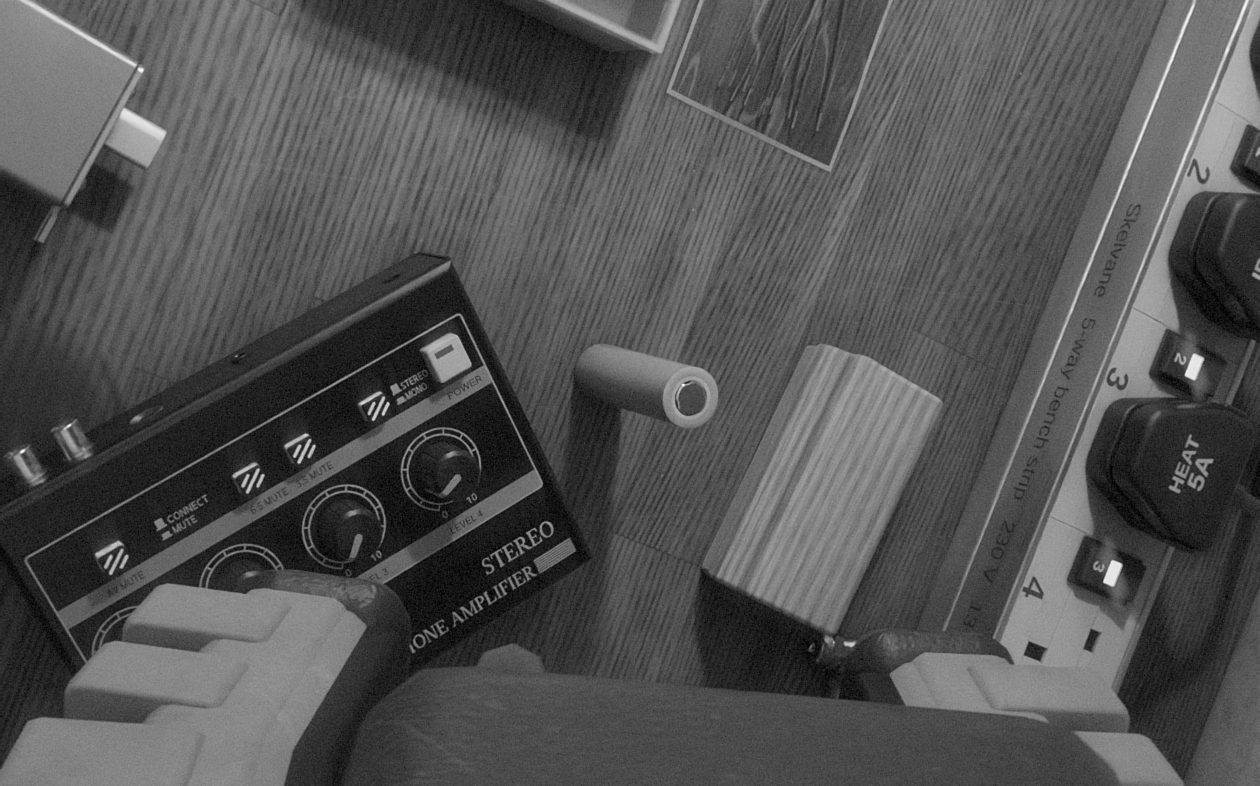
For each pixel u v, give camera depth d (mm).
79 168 488
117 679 124
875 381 602
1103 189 664
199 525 512
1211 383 645
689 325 607
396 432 533
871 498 608
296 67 539
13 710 529
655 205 595
